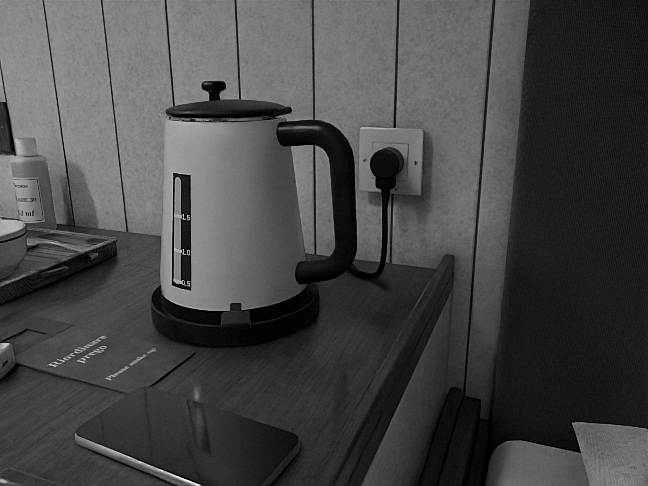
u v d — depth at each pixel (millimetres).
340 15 710
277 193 549
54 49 883
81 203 950
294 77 754
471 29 660
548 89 603
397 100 714
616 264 626
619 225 614
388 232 766
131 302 650
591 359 665
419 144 699
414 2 675
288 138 540
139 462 378
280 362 518
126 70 846
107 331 580
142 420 419
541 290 664
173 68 816
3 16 901
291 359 523
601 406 676
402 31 689
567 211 630
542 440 715
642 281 622
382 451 452
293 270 576
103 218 941
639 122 581
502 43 653
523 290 671
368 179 736
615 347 651
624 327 642
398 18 686
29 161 877
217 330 540
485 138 688
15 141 883
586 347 663
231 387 478
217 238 533
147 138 866
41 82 910
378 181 704
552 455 667
